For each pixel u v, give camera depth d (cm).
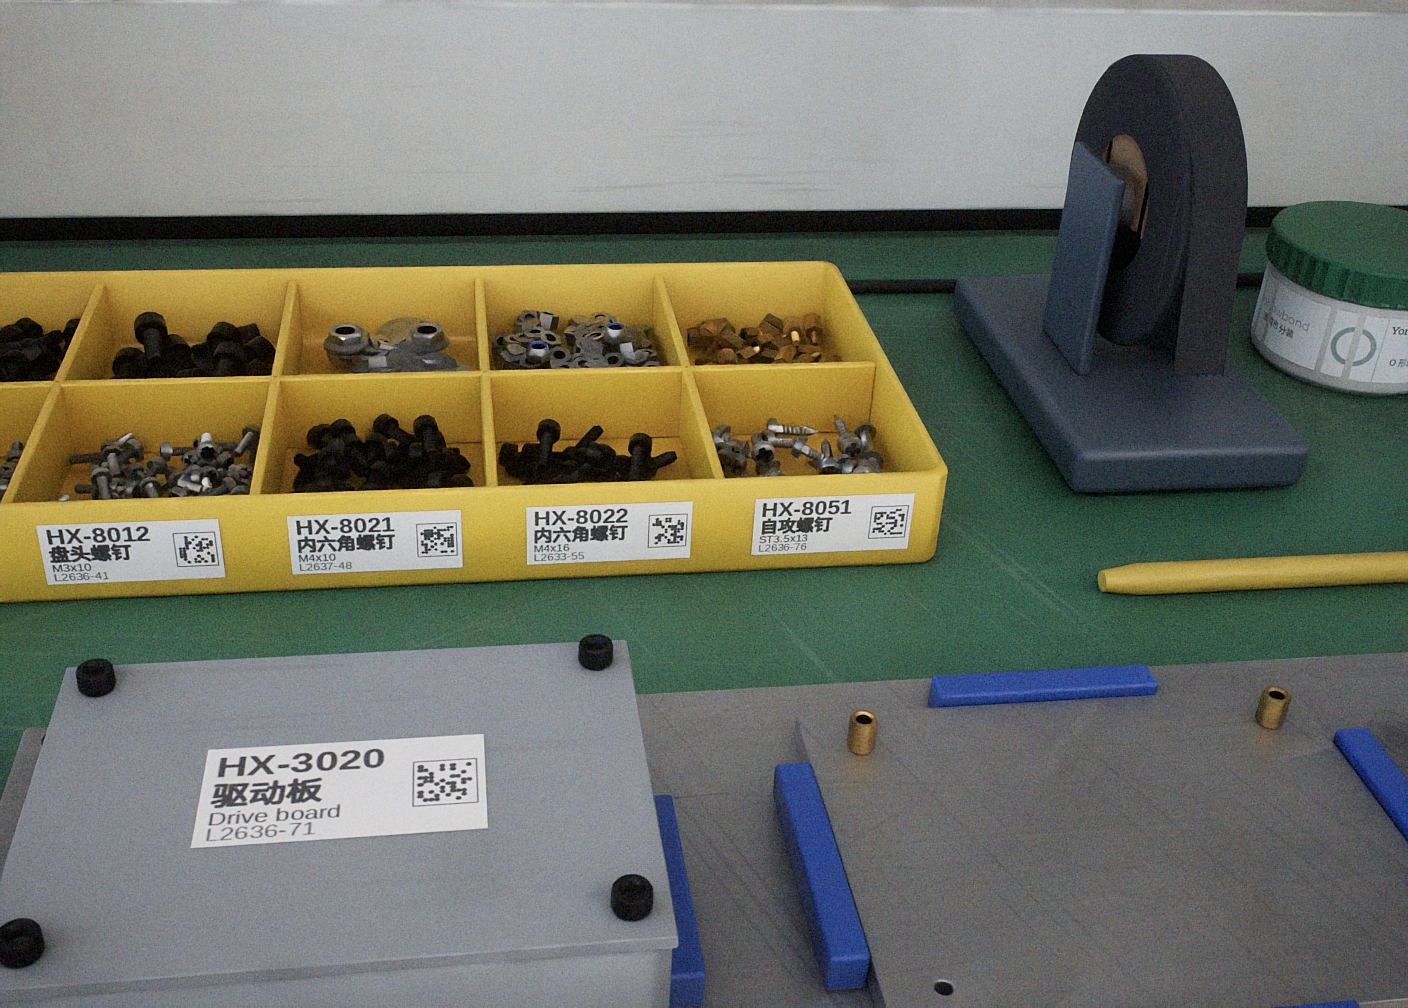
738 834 32.6
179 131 55.6
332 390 46.0
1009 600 42.4
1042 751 34.3
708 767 34.3
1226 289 45.5
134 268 58.1
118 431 45.7
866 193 60.7
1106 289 50.2
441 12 54.8
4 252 58.8
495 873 26.3
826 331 54.7
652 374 47.3
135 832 26.7
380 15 54.6
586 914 25.6
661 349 52.1
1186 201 44.7
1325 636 41.7
